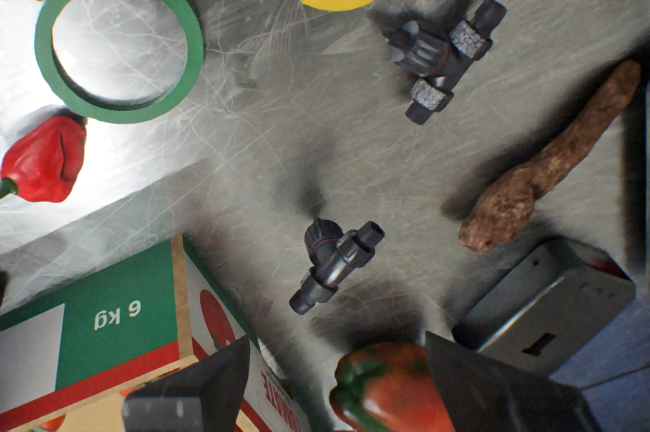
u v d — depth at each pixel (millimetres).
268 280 428
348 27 323
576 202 419
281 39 322
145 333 344
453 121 367
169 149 354
